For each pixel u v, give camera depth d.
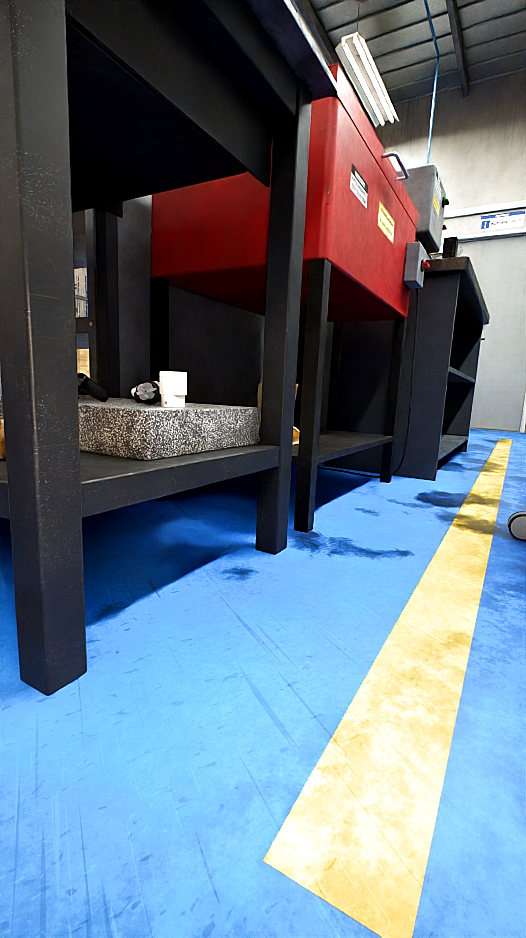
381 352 1.775
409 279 1.439
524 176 4.465
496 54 4.196
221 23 0.554
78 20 0.438
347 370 1.854
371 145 1.052
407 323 1.711
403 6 3.703
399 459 1.798
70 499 0.444
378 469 1.846
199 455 0.674
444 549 0.954
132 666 0.509
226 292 1.279
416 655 0.557
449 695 0.485
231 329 1.665
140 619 0.612
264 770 0.378
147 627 0.592
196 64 0.584
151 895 0.281
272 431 0.838
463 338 2.677
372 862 0.307
